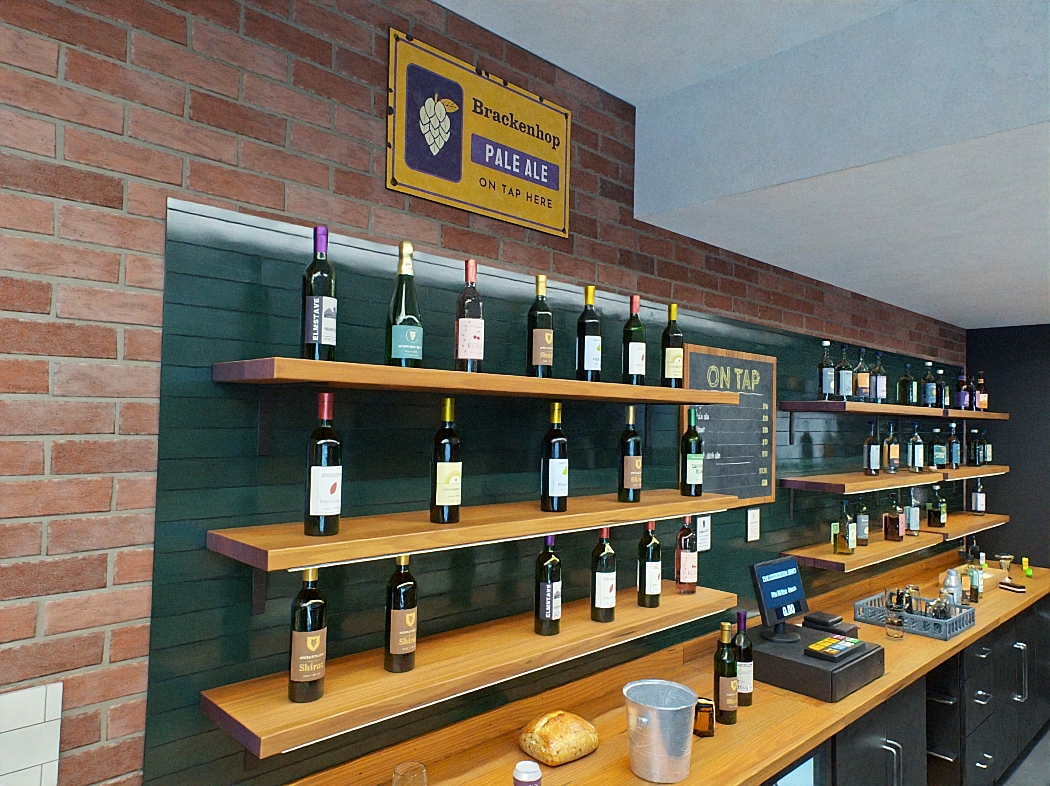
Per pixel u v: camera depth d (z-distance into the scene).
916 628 3.350
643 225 2.673
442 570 2.004
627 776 1.913
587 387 1.976
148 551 1.492
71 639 1.400
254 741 1.354
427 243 1.992
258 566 1.373
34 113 1.368
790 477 3.451
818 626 3.018
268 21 1.679
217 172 1.594
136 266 1.479
